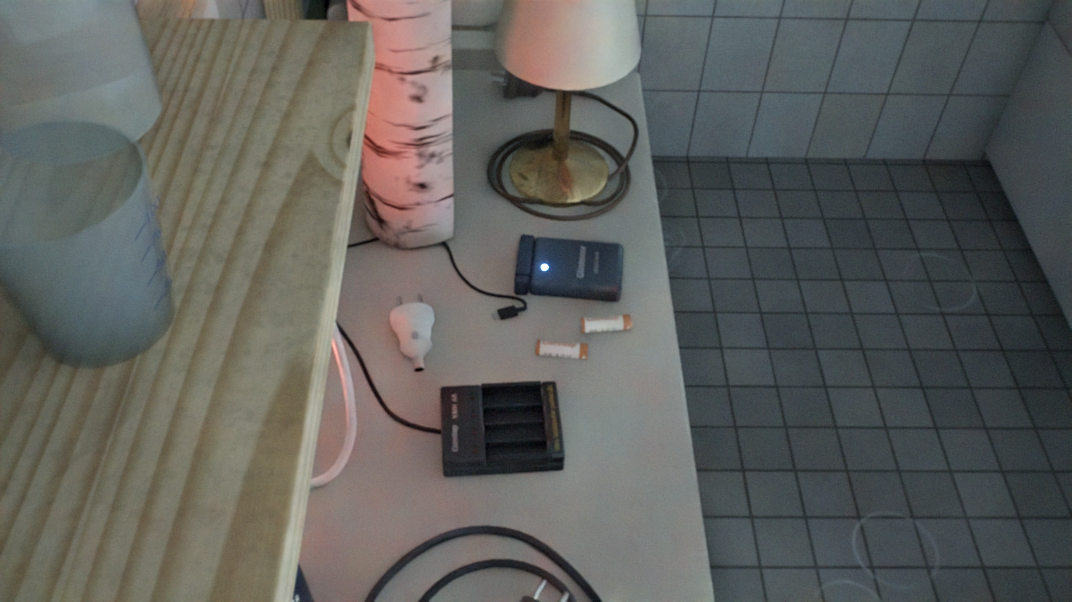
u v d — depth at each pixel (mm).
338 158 404
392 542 798
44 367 330
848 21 2237
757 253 2300
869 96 2391
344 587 771
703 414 1994
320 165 401
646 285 991
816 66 2325
